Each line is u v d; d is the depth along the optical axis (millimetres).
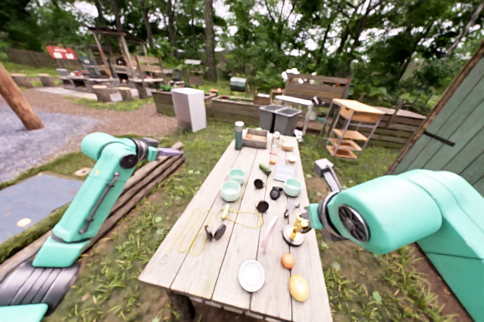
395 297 1148
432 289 1216
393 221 129
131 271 1131
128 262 1178
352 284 1195
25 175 1368
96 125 3269
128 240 1317
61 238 294
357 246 1469
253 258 619
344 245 1465
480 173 1127
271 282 555
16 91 2558
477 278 128
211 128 3736
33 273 269
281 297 521
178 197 1778
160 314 955
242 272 563
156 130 3340
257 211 823
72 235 298
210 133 3481
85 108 4132
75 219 304
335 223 197
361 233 148
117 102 4753
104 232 1302
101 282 1061
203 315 970
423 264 1381
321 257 1348
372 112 2457
